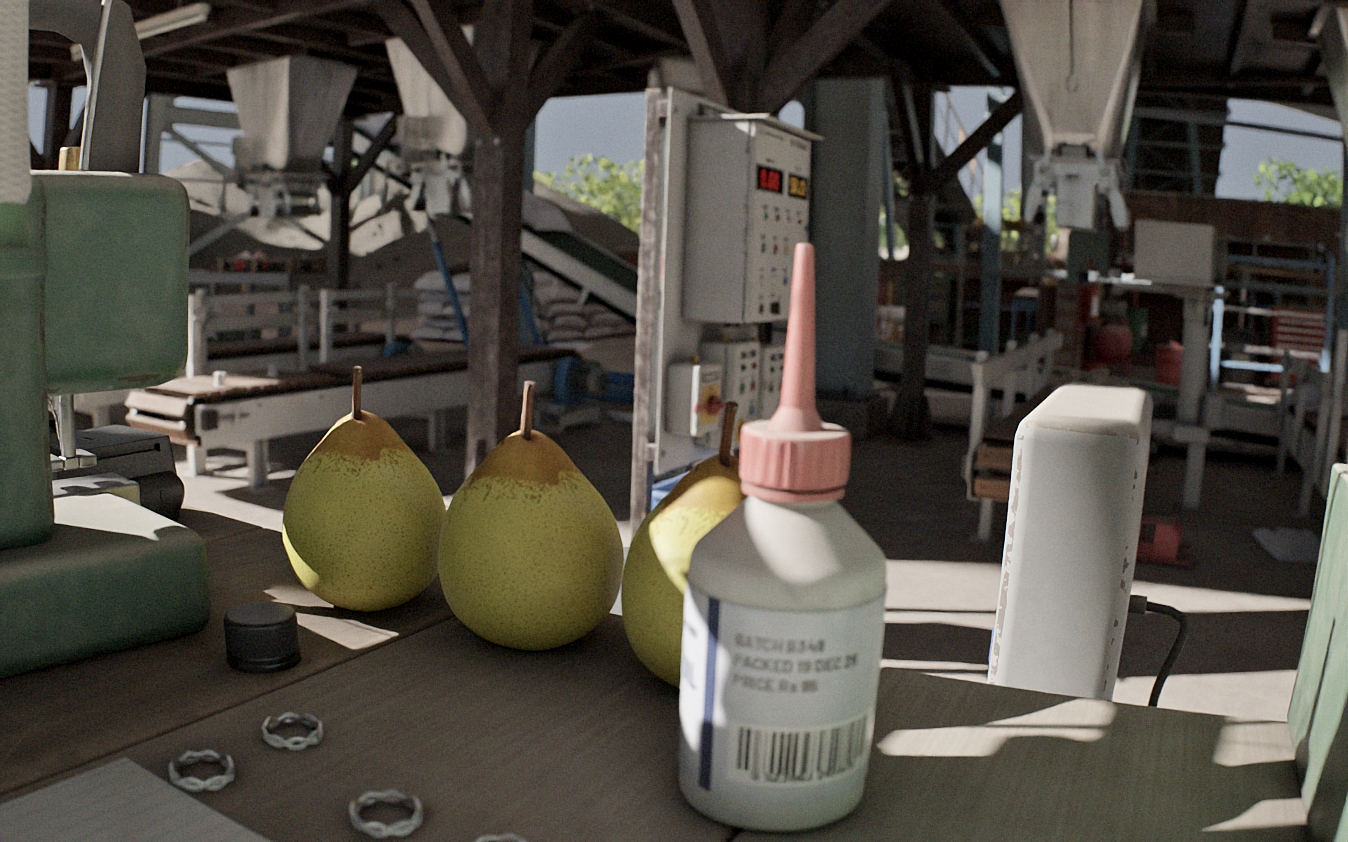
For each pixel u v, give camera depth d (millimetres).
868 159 6134
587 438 5955
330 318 5243
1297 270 12421
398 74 5419
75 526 373
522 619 383
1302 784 269
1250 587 3241
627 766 311
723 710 270
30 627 321
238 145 5973
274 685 351
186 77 6123
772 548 267
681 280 2569
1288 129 5935
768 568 264
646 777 304
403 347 6976
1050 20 3843
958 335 14244
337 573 413
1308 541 3793
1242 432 6135
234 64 5923
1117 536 541
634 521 2600
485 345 4082
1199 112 13126
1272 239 12574
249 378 4435
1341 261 5890
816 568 263
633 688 374
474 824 269
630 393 7459
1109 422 549
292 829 254
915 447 6035
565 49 4325
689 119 2519
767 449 272
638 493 2587
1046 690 566
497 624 386
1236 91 5154
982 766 311
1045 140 4009
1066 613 558
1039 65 3917
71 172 352
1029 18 3881
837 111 6342
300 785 280
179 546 377
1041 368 6803
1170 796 280
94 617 344
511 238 4066
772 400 2890
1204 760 302
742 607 264
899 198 20341
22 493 334
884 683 383
